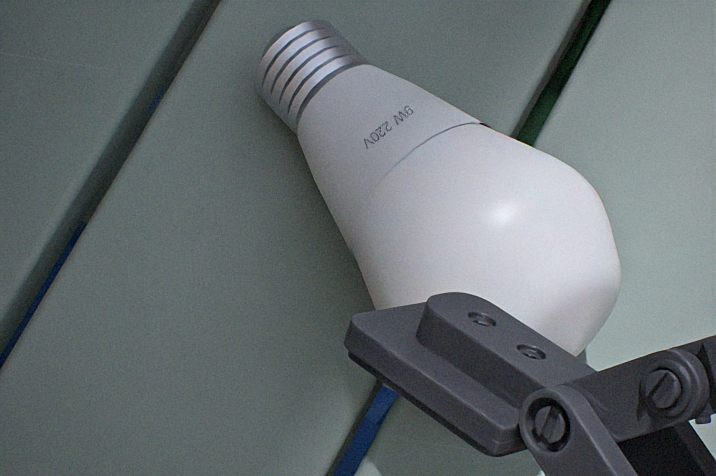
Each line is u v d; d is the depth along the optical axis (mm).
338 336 461
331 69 450
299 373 459
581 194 418
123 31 484
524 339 325
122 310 464
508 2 484
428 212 412
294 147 475
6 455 455
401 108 434
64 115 479
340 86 444
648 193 470
